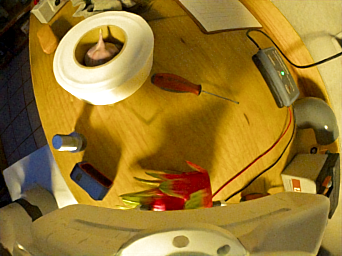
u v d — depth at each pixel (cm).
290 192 7.9
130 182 21.7
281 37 24.7
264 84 24.8
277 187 23.7
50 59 21.7
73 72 16.7
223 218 7.7
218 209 9.4
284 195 8.2
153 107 22.7
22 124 103.1
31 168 38.0
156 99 22.8
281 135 24.5
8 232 14.7
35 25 21.7
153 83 21.2
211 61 24.0
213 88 23.6
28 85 105.6
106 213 9.7
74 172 17.1
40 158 38.7
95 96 17.5
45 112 21.2
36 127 104.7
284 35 23.3
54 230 5.4
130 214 9.8
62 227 6.1
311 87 23.6
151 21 23.7
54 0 18.0
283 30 22.5
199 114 23.2
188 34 24.1
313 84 22.4
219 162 23.0
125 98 22.4
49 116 21.2
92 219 8.3
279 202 7.4
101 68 17.0
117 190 21.5
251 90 24.3
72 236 5.3
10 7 56.3
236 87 24.1
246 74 24.5
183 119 22.9
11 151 99.9
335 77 14.8
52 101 21.4
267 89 24.8
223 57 24.3
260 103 24.3
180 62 23.5
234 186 22.9
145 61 17.5
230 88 23.9
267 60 20.6
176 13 24.3
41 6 16.0
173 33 23.8
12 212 19.5
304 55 20.9
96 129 21.8
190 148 22.7
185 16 24.4
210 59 24.0
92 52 18.1
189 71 23.5
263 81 24.8
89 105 21.9
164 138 22.5
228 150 23.2
